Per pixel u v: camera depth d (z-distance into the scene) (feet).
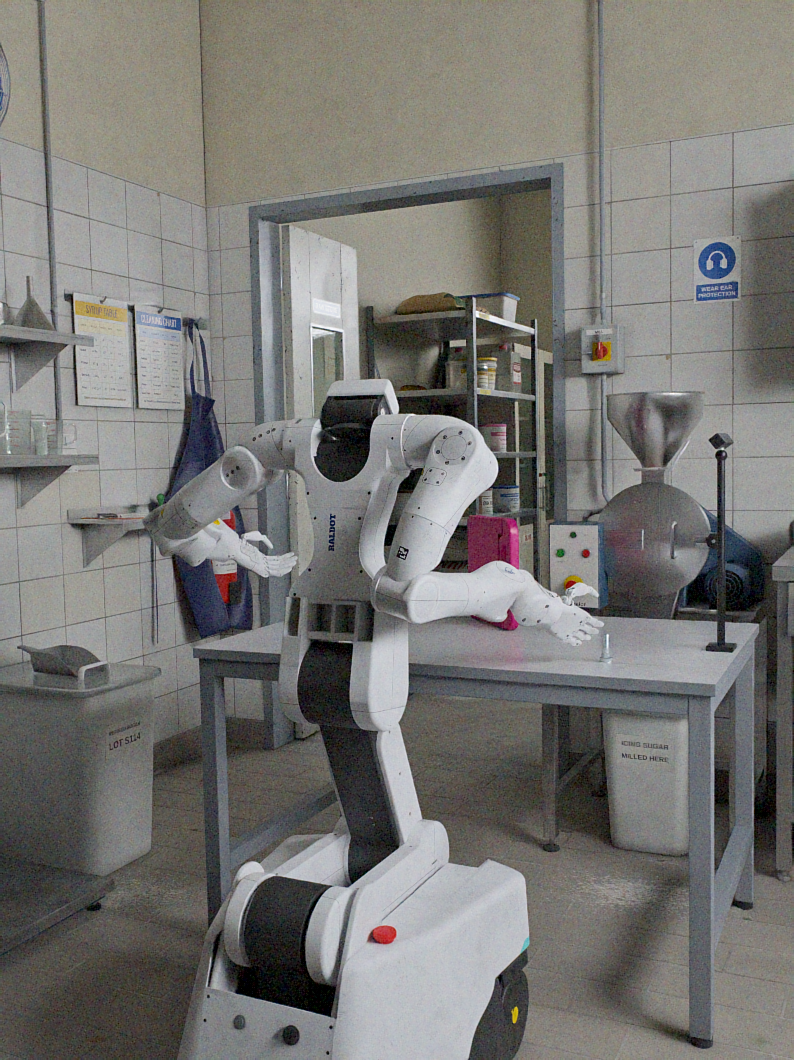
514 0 12.136
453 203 21.927
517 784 12.549
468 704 16.593
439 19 12.538
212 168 14.038
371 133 13.019
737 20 11.133
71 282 11.835
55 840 9.997
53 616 11.639
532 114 12.142
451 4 12.461
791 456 11.211
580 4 11.819
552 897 9.348
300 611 6.357
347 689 6.143
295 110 13.446
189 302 13.804
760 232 11.178
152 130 13.099
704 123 11.348
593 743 12.022
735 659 7.581
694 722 6.811
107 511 12.391
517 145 12.244
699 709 6.792
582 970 8.023
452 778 12.833
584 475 12.177
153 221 13.122
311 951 5.632
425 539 5.809
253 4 13.595
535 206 24.099
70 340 10.626
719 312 11.413
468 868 6.868
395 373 19.493
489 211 23.848
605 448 11.899
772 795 11.540
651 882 9.627
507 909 6.564
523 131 12.202
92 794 9.823
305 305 14.572
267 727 14.278
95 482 12.225
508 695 7.334
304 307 14.548
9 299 11.014
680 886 9.526
